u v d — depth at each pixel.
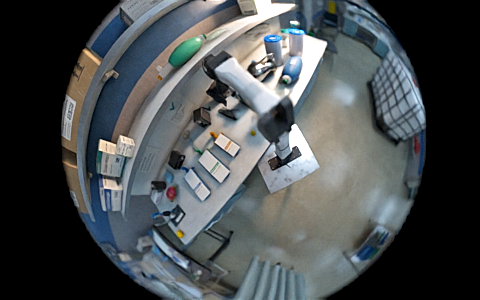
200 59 0.356
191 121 0.803
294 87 0.651
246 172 0.589
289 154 0.489
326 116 1.357
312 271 0.577
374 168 0.866
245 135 0.650
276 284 0.340
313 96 1.492
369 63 1.209
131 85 0.331
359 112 1.177
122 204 0.313
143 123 0.366
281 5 0.475
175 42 0.387
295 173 0.575
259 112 0.230
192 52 0.364
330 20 1.295
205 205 0.591
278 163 0.609
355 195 0.898
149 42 0.274
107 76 0.123
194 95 0.721
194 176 0.637
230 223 1.300
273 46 0.562
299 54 0.644
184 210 0.616
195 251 1.224
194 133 0.761
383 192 0.626
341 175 1.078
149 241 0.649
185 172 0.694
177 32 0.350
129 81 0.310
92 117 0.171
